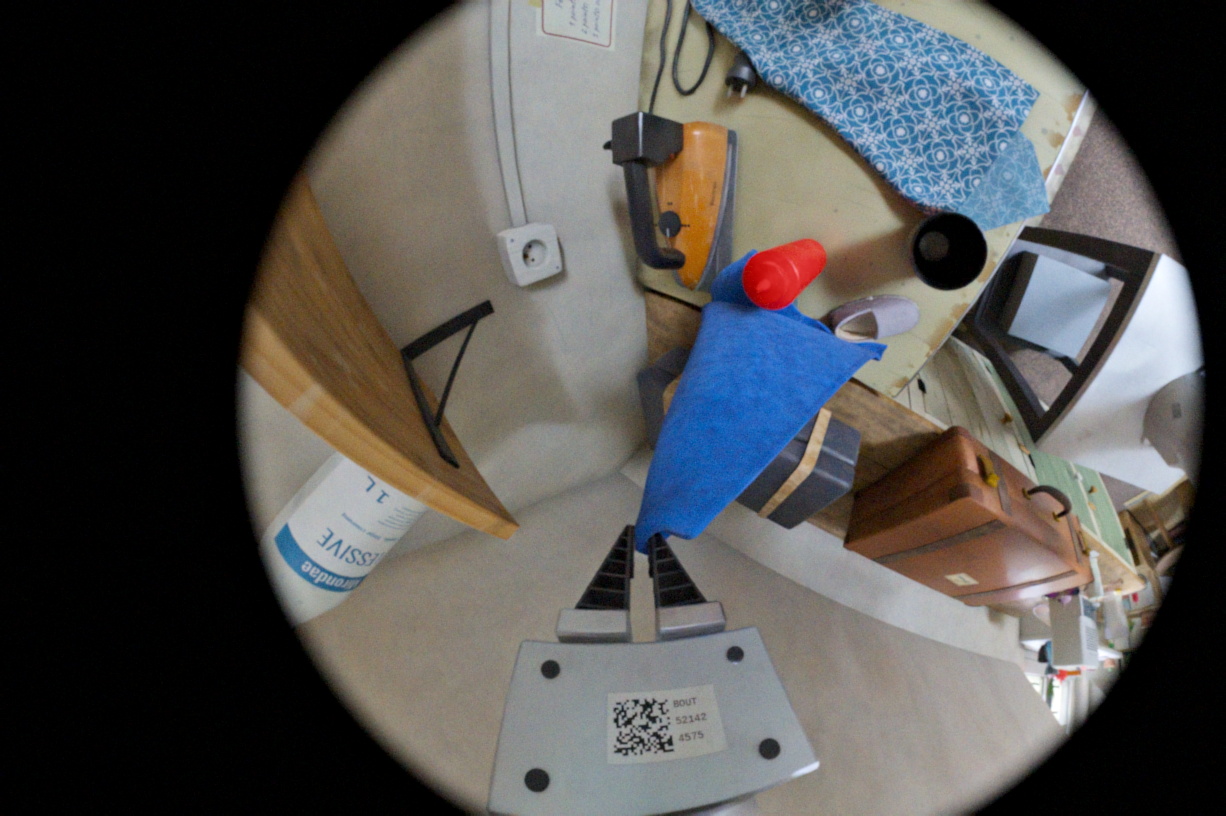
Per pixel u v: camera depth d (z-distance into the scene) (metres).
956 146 0.125
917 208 0.184
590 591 0.085
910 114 0.127
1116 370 0.127
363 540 0.066
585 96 0.173
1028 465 0.375
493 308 0.256
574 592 0.361
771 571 0.679
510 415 0.357
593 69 0.150
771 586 0.613
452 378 0.164
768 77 0.151
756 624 0.466
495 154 0.148
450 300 0.198
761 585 0.603
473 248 0.193
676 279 0.417
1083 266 0.278
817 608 0.578
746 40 0.122
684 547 0.632
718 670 0.056
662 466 0.158
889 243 0.233
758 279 0.194
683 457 0.157
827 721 0.254
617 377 0.594
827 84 0.138
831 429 0.437
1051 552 0.185
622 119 0.154
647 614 0.392
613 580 0.096
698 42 0.143
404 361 0.154
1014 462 0.374
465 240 0.180
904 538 0.360
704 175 0.236
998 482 0.257
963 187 0.148
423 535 0.241
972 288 0.205
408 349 0.170
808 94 0.153
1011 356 0.706
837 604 0.618
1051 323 0.389
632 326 0.549
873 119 0.150
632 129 0.159
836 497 0.390
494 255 0.221
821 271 0.297
